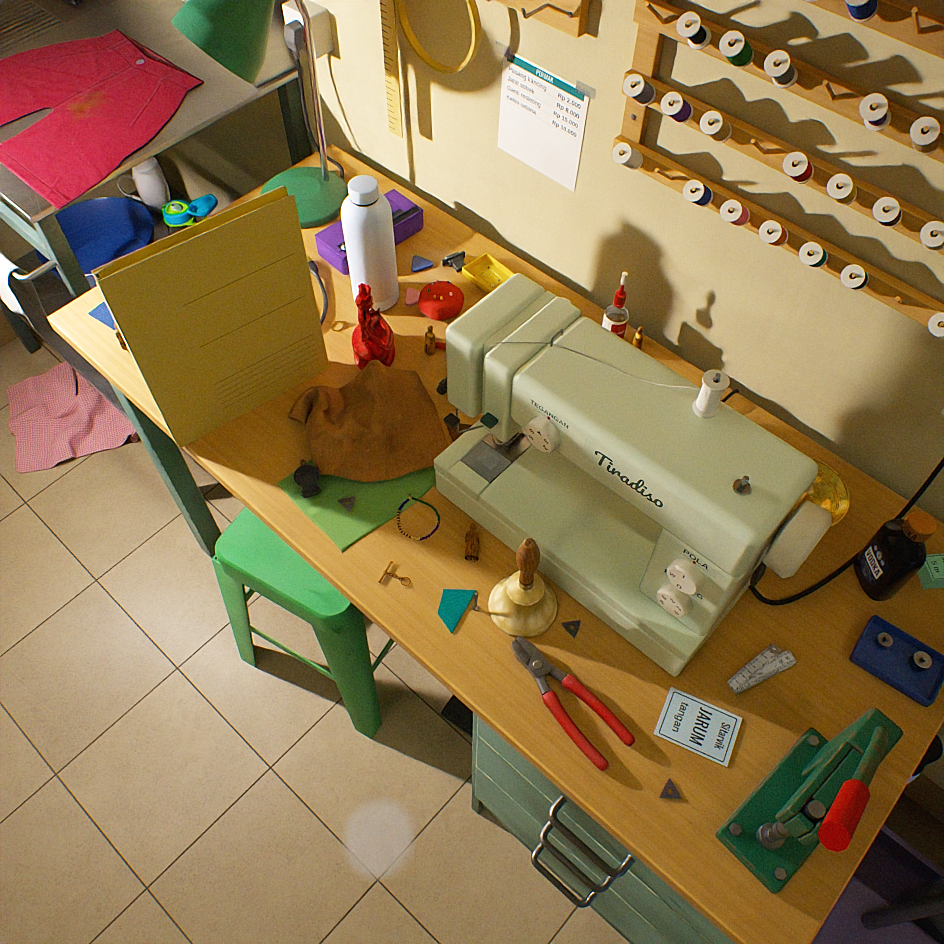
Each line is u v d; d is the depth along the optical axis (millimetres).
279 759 1625
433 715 1677
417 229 1359
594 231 1225
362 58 1337
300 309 1083
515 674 952
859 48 800
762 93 903
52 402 2097
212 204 1924
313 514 1066
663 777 889
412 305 1274
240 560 1353
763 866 823
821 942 1269
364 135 1469
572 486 1006
